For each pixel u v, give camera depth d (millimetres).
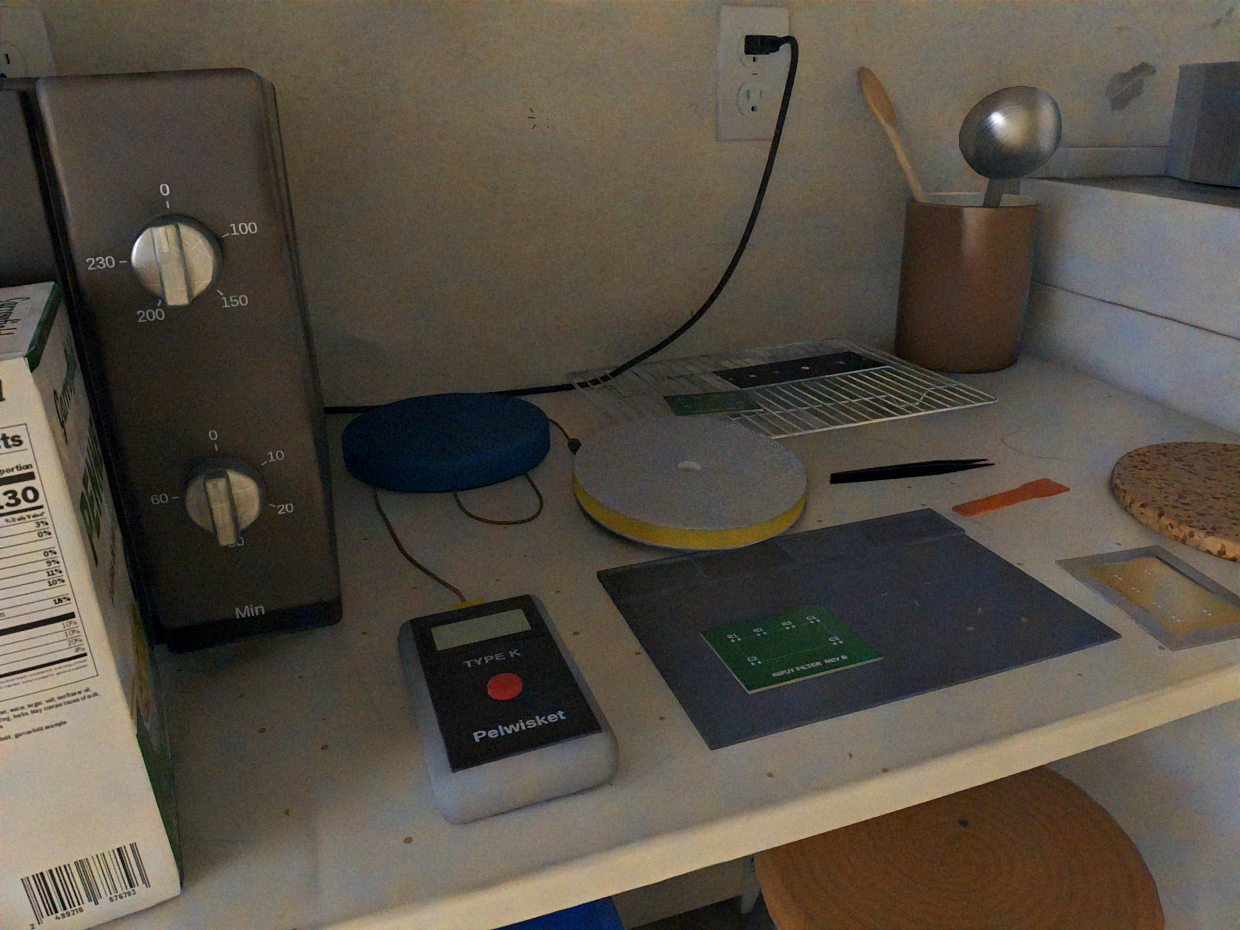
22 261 326
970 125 695
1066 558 504
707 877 1081
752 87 813
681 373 851
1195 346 736
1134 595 465
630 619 450
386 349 799
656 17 771
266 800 343
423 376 818
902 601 462
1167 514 525
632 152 806
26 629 246
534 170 784
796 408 707
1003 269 785
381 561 516
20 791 260
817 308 926
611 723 380
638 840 321
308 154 723
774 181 860
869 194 898
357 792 346
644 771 353
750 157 844
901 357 862
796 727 374
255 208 348
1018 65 899
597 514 529
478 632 400
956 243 783
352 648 436
